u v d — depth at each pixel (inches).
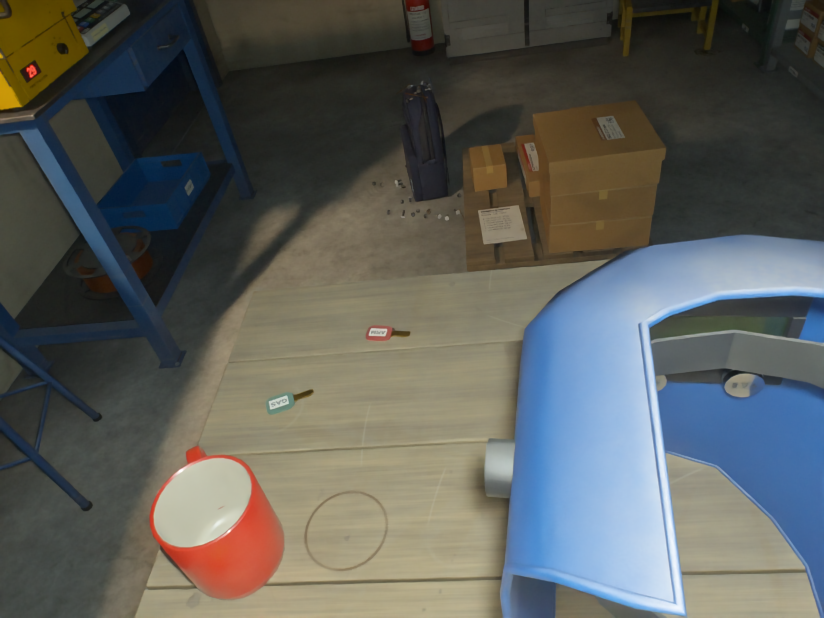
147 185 104.71
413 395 25.04
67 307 81.74
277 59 162.69
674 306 9.62
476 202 90.09
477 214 87.71
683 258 11.32
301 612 19.15
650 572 6.83
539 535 8.60
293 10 154.38
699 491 20.24
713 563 18.49
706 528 19.30
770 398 17.27
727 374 16.09
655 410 8.23
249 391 26.52
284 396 25.84
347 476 22.59
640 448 7.99
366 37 158.09
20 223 86.84
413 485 21.91
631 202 73.26
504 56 144.16
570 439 9.03
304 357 27.63
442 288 29.86
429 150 94.99
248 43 160.21
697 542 19.02
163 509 18.99
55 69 61.36
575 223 75.52
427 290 29.91
